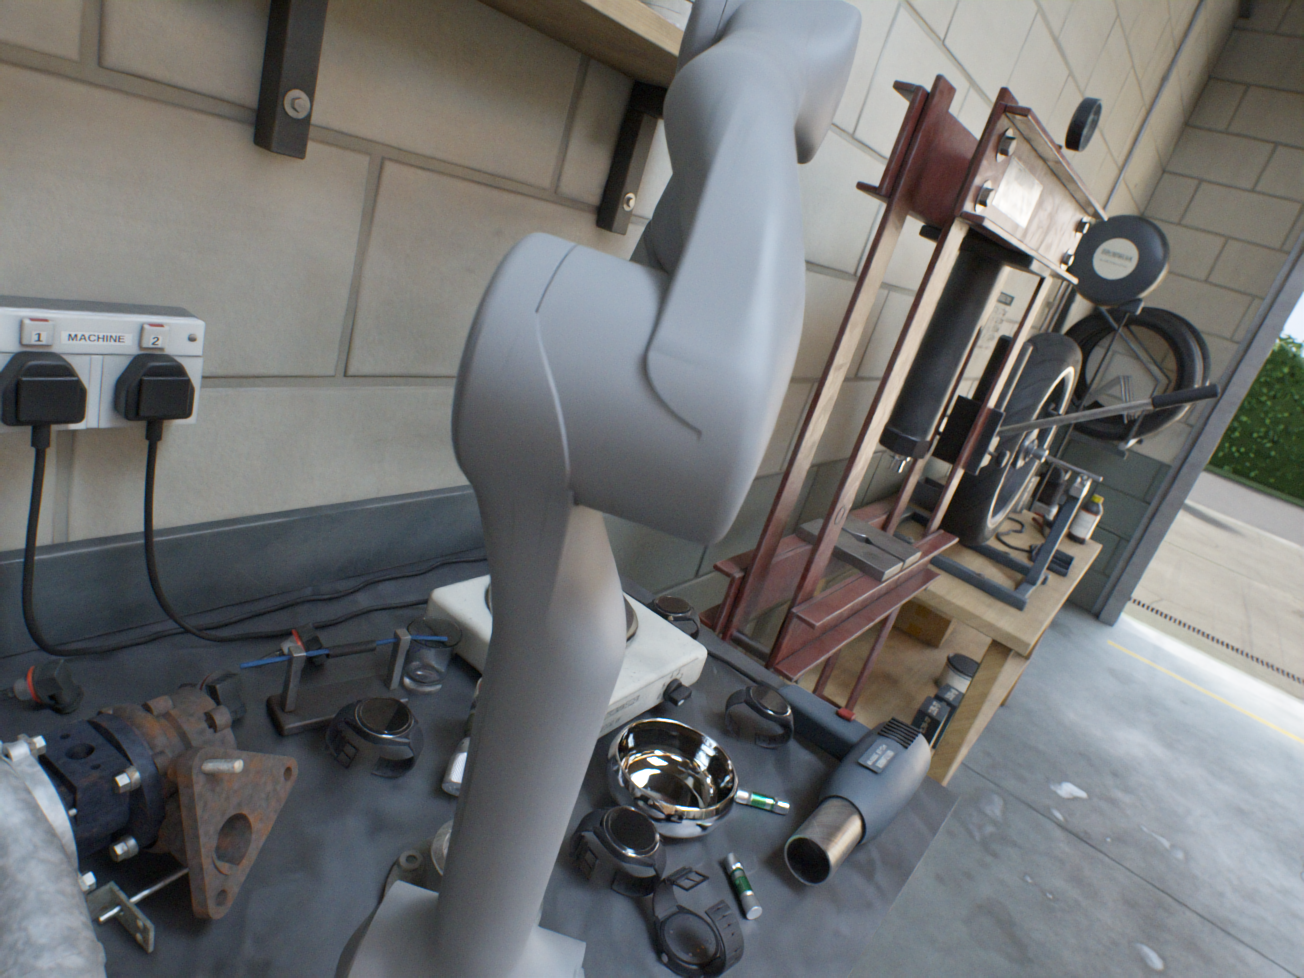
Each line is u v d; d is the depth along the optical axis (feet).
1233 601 18.343
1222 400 12.822
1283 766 10.965
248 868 1.643
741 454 0.591
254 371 2.352
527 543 0.707
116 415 1.976
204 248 2.095
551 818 0.953
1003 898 6.800
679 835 2.134
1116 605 14.014
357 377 2.652
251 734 2.104
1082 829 8.099
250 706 2.192
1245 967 6.944
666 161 3.374
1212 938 7.164
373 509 2.852
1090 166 9.150
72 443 2.060
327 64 2.132
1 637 2.056
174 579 2.365
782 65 0.814
